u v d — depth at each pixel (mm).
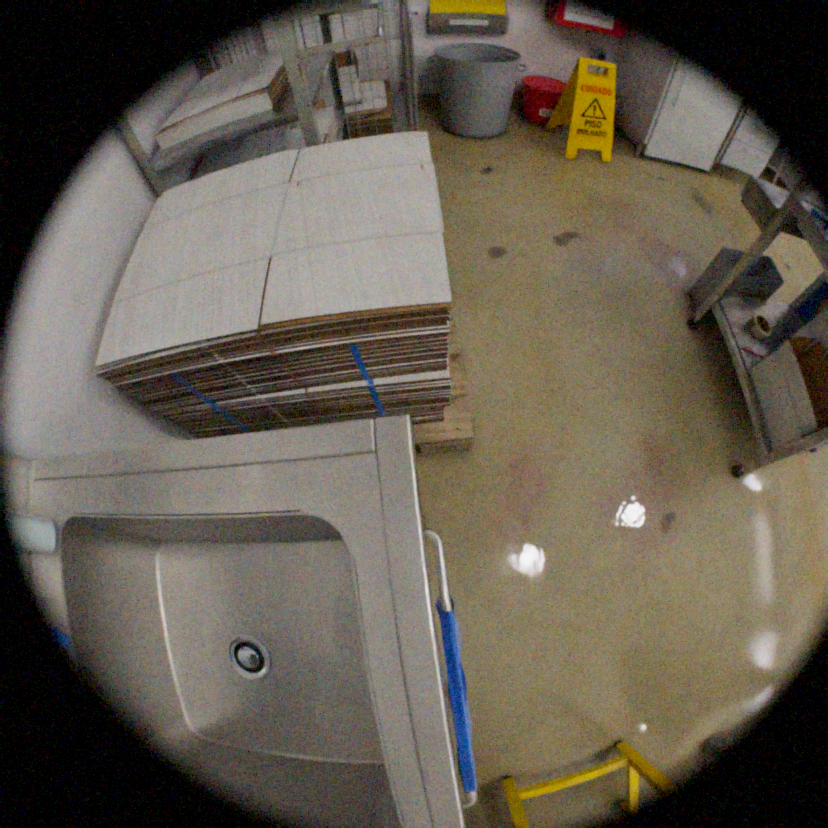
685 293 1403
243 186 653
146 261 602
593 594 1061
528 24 1262
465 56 1448
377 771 444
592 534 1119
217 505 374
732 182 1750
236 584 576
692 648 972
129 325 552
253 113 703
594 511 1141
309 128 741
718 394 1258
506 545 1117
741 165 1547
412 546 359
